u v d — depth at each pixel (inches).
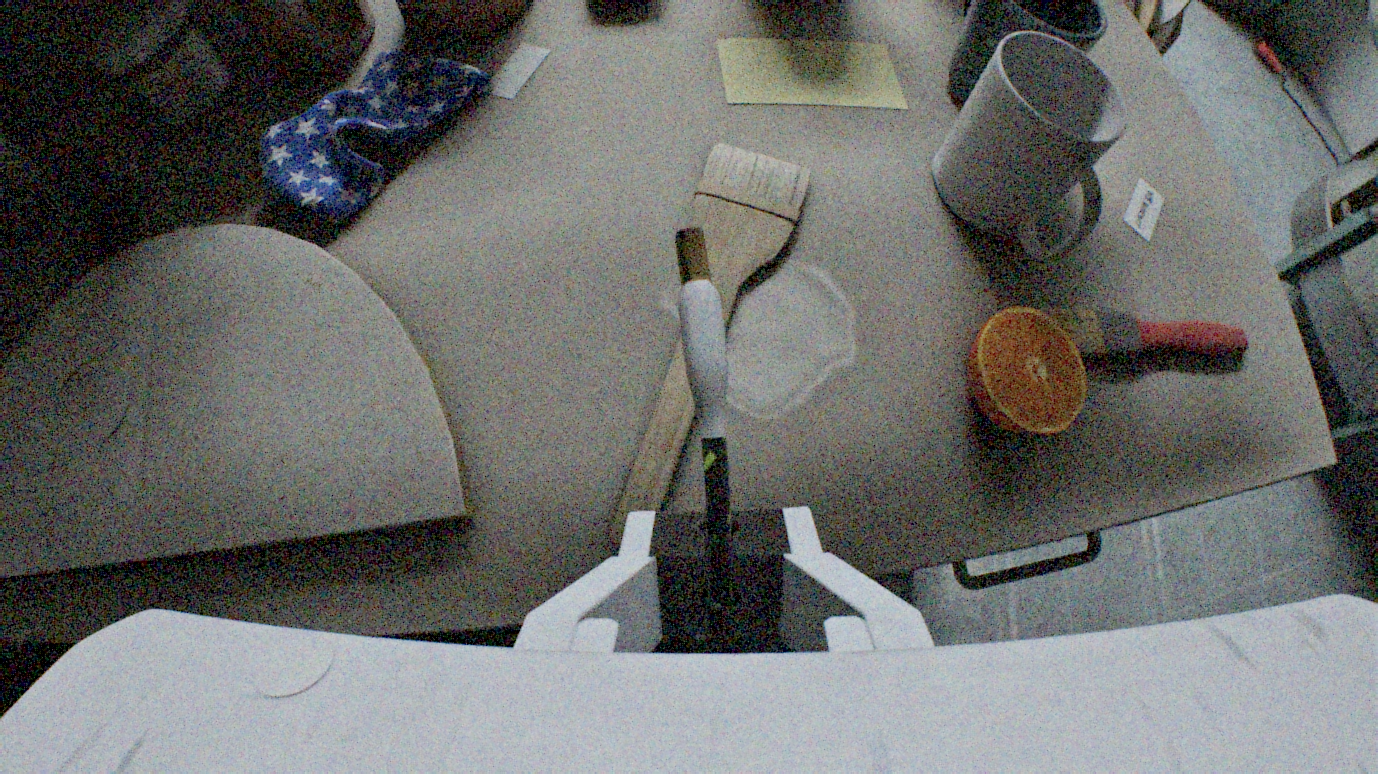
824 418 11.62
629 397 12.08
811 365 11.88
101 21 15.17
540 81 14.19
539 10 14.89
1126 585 37.85
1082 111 9.71
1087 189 8.90
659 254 12.72
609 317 12.50
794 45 13.80
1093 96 9.27
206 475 11.98
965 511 10.94
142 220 14.79
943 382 11.54
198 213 14.51
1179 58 48.37
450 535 11.82
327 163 13.59
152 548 11.75
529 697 2.27
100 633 2.86
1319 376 38.68
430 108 13.76
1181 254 11.58
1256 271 11.25
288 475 11.77
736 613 3.82
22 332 14.57
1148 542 38.29
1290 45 47.03
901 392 11.58
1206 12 50.07
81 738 2.09
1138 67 13.00
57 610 12.36
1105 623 37.47
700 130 13.38
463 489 11.47
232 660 2.60
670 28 14.28
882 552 10.95
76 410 12.84
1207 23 49.58
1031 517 10.75
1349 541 34.83
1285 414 10.37
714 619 4.37
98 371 13.01
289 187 12.91
